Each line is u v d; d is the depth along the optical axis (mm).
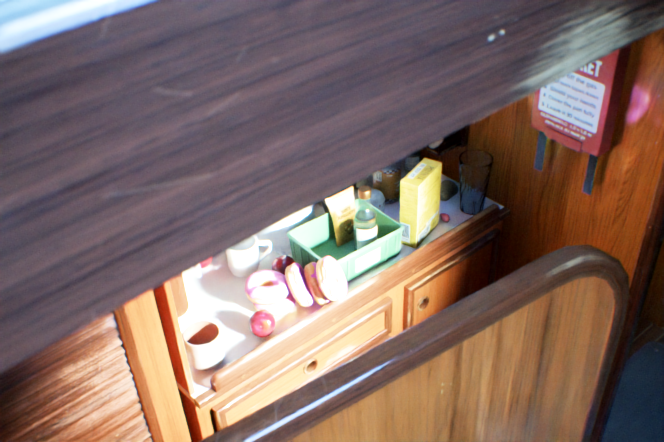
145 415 1581
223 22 259
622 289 701
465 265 2114
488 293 592
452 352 587
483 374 635
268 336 1779
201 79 265
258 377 1765
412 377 572
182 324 1815
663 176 1694
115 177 262
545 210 2022
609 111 1685
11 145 231
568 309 662
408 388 577
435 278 2030
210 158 286
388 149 352
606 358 765
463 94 368
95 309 284
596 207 1891
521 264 2188
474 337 594
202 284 1917
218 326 1689
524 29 375
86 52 232
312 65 296
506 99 395
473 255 2116
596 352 748
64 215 256
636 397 2809
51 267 262
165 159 272
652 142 1685
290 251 1998
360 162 343
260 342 1766
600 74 1642
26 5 230
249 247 1952
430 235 2038
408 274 1933
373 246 1888
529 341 651
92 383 1448
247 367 1688
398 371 553
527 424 742
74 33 226
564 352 704
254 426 504
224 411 1710
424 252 1933
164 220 286
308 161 321
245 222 314
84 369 1416
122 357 1467
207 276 1939
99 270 277
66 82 233
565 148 1874
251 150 297
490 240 2124
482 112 386
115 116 250
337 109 317
